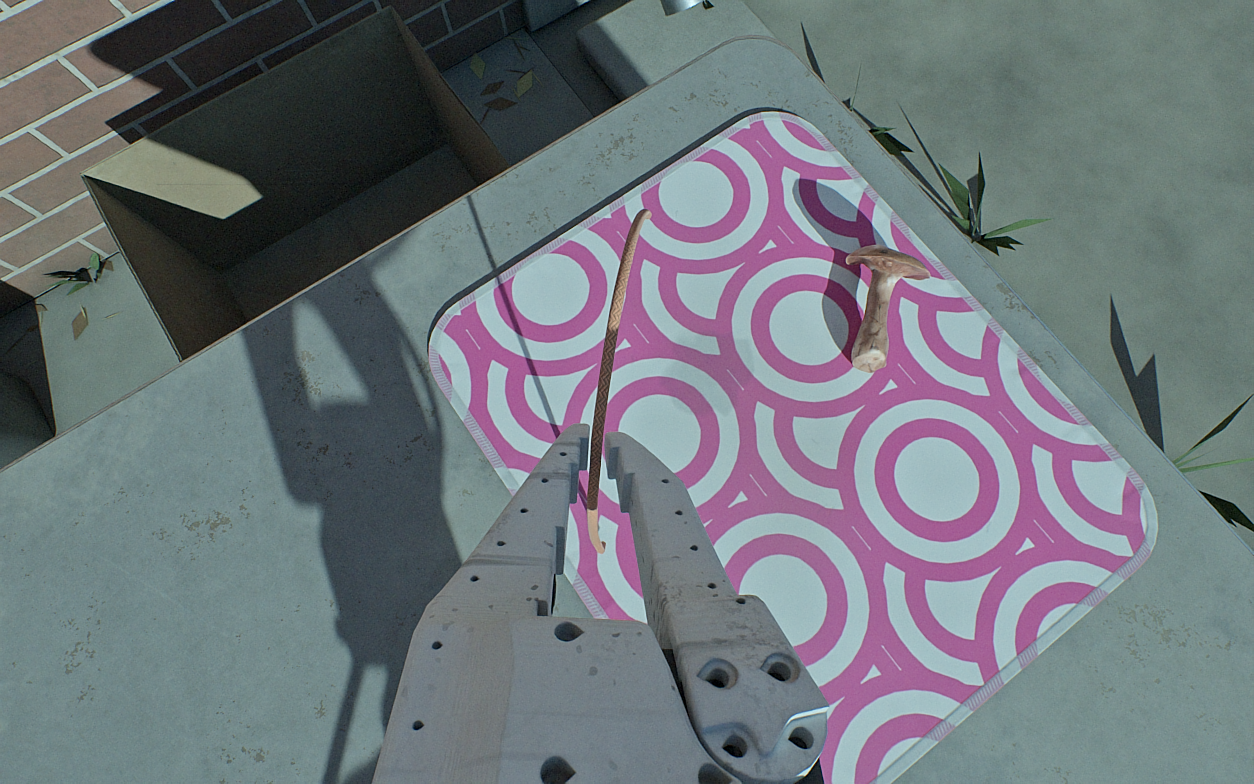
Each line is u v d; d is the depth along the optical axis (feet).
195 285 3.218
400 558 0.962
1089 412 1.012
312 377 1.035
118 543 0.970
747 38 1.200
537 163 1.133
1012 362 1.024
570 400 1.012
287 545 0.968
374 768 0.890
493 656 0.337
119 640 0.935
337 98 3.215
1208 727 0.896
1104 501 0.967
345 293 1.072
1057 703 0.905
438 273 1.080
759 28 3.977
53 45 2.761
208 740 0.900
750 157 1.122
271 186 3.417
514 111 4.007
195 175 3.100
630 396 1.013
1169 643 0.925
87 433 1.014
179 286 3.003
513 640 0.336
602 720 0.306
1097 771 0.883
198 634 0.936
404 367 1.038
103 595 0.951
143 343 3.629
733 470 0.982
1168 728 0.896
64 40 2.770
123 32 2.875
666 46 3.947
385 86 3.323
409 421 1.015
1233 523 3.106
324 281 1.078
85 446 1.008
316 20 3.344
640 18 4.002
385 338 1.051
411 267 1.083
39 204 3.283
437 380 1.022
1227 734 0.894
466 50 4.065
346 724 0.904
